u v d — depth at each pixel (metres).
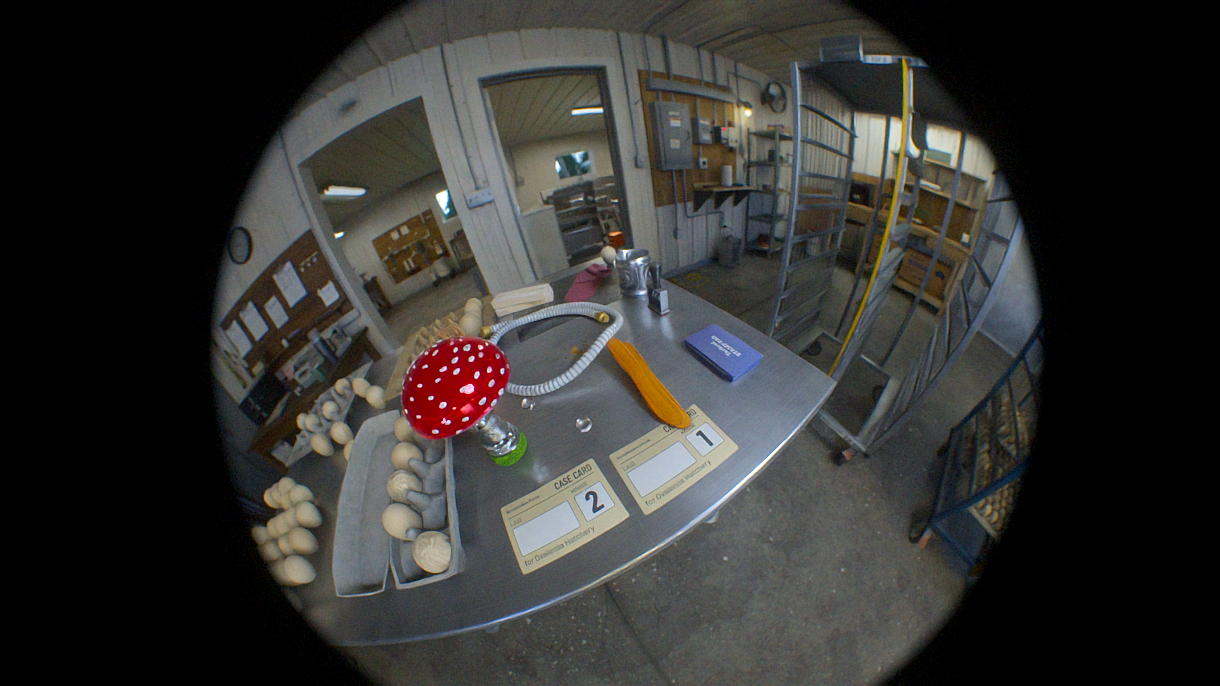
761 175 2.381
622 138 1.515
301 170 0.448
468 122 0.978
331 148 0.547
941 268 1.254
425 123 1.408
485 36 0.616
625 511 0.212
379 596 0.118
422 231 3.895
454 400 0.158
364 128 0.627
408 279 4.234
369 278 3.630
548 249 2.913
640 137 1.585
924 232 1.236
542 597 0.151
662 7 0.625
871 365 1.030
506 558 0.180
